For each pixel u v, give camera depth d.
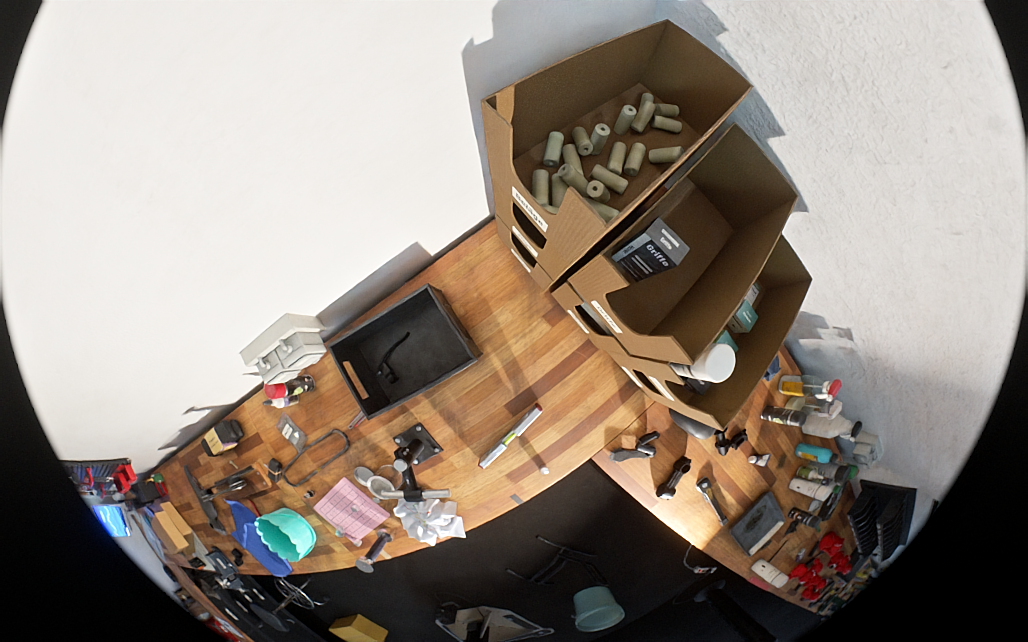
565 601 0.688
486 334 0.700
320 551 0.361
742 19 0.320
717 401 0.401
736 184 0.506
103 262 0.094
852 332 0.406
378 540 0.390
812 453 0.400
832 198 0.361
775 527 0.330
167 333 0.224
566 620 0.568
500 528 1.007
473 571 0.840
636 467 0.550
